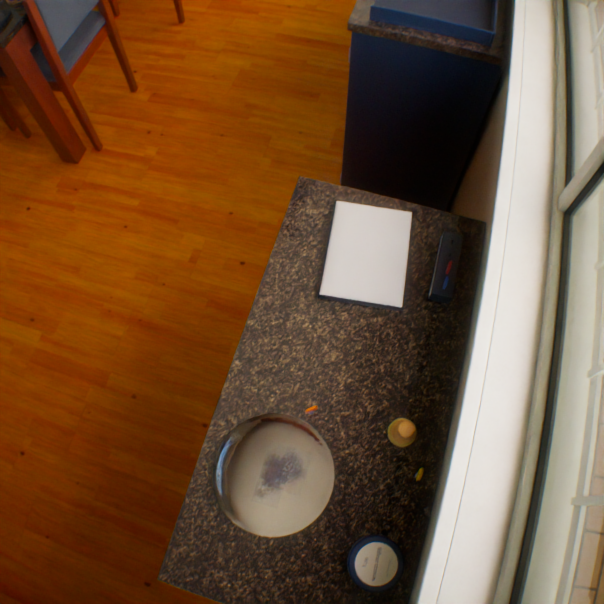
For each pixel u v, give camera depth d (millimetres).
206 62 2389
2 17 1488
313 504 870
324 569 831
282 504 873
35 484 1637
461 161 1574
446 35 1188
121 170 2139
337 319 1008
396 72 1324
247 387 958
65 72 1753
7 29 1480
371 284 1018
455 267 1011
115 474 1654
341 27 2478
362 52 1294
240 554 843
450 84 1303
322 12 2530
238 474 894
